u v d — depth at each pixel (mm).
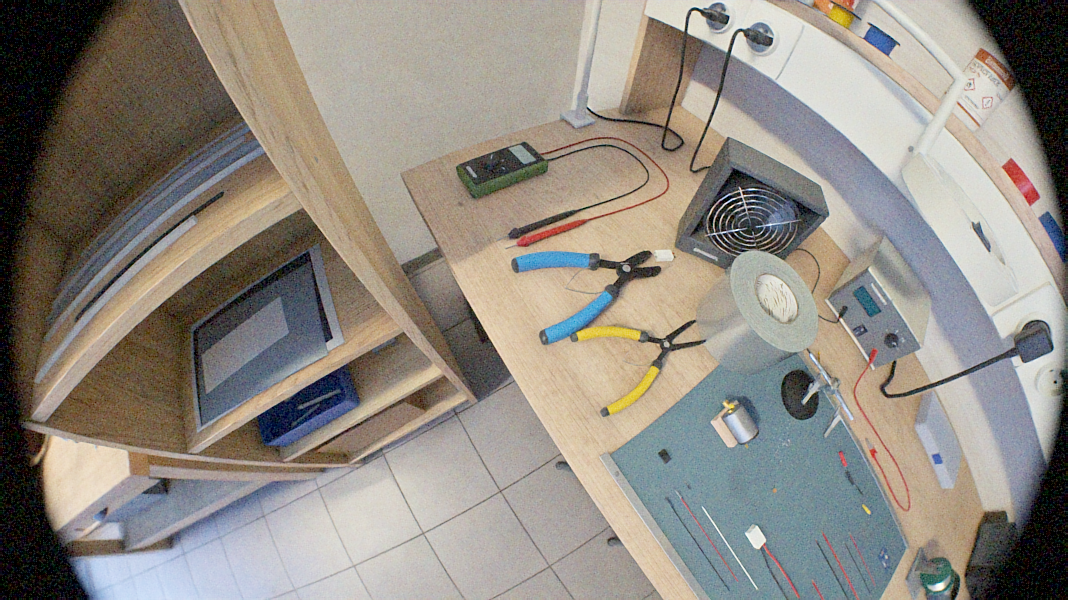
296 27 369
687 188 475
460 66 663
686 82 561
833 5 194
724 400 298
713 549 245
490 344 1124
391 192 879
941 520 216
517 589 763
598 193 450
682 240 388
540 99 888
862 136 220
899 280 303
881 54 151
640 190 461
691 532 254
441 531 832
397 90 628
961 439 274
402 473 904
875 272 302
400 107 672
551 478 932
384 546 789
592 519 876
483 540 830
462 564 789
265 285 427
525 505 889
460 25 565
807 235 284
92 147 122
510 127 928
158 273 143
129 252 151
